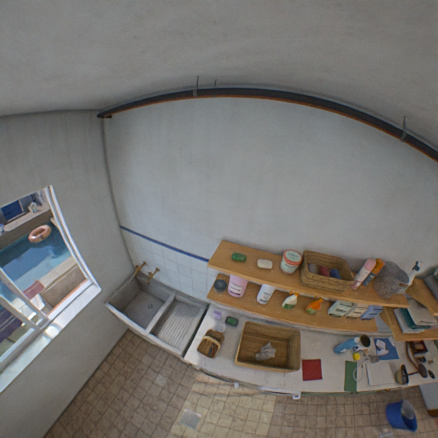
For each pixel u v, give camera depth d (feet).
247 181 2.535
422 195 1.353
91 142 2.834
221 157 2.488
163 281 5.127
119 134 2.937
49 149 1.848
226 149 2.396
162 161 2.900
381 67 0.469
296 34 0.548
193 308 4.627
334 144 1.779
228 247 3.040
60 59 0.478
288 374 2.633
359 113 1.139
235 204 2.808
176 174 2.933
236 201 2.774
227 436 2.106
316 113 1.675
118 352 4.321
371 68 0.546
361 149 1.632
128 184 3.549
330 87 1.200
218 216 3.052
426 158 1.098
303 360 2.893
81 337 3.002
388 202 1.740
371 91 0.854
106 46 0.592
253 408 3.083
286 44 0.700
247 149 2.287
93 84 1.234
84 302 3.356
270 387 2.588
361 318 2.419
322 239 2.507
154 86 1.866
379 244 2.080
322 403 2.777
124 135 2.905
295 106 1.737
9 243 4.648
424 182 1.259
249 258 2.802
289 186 2.326
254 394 3.608
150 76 1.455
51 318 2.370
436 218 1.296
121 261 4.882
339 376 2.250
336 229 2.327
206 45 0.856
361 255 2.321
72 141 2.327
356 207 2.031
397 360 1.916
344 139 1.683
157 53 0.918
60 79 0.761
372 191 1.809
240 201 2.747
